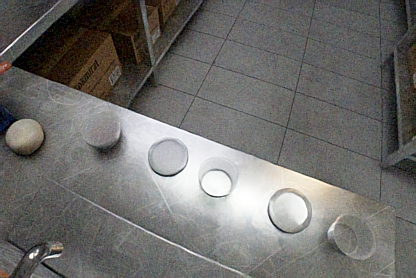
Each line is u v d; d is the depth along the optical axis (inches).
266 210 14.64
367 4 85.26
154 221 14.45
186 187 15.49
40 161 16.51
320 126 58.42
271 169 15.97
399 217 46.91
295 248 13.46
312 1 85.72
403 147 46.22
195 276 12.49
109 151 16.84
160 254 13.08
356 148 55.19
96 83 48.38
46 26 26.28
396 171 51.99
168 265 12.79
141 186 15.56
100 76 48.90
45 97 19.42
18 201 15.05
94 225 13.88
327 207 14.58
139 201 15.08
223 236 13.95
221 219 14.45
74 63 43.38
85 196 15.25
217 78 66.51
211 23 78.71
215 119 59.94
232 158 16.43
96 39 46.57
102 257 12.99
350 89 64.22
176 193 15.31
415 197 48.89
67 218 14.08
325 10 82.89
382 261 12.90
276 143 56.36
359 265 12.84
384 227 13.82
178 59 70.43
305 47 72.75
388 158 50.06
